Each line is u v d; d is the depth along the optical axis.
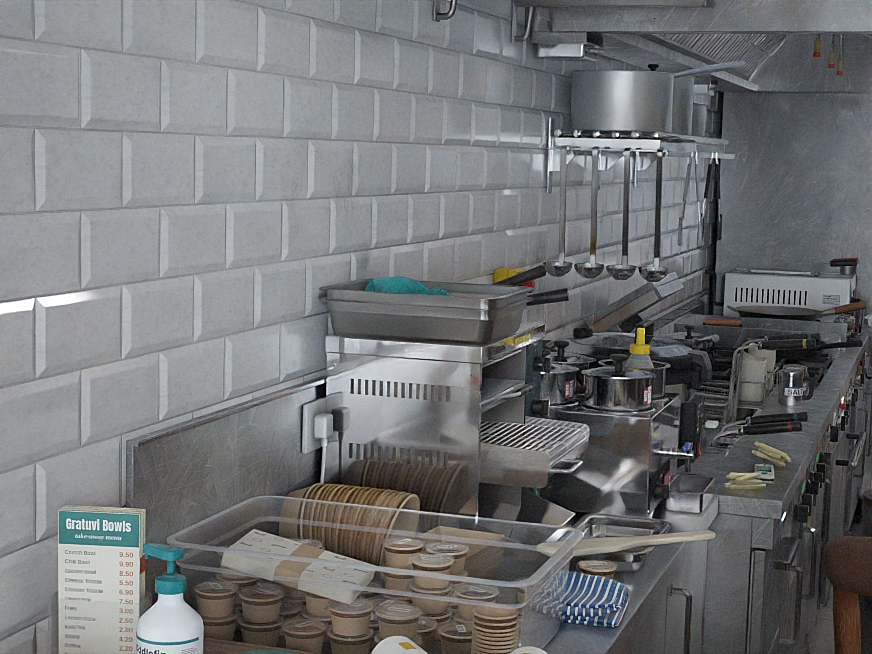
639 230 5.251
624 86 3.922
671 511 2.988
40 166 1.792
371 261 2.832
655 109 3.951
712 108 6.651
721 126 6.918
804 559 4.122
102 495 1.970
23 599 1.811
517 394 2.589
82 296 1.898
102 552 1.810
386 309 2.519
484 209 3.496
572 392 2.969
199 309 2.195
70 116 1.844
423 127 3.061
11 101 1.726
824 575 4.747
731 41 5.600
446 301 2.485
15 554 1.797
